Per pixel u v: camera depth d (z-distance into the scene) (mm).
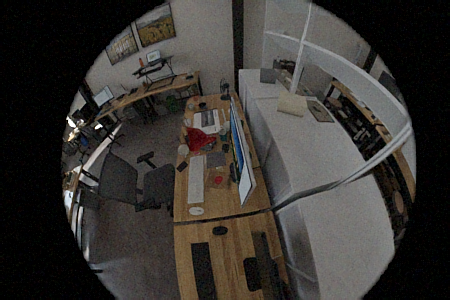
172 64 2020
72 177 915
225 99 1512
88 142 2435
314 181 578
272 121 800
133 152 2084
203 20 1370
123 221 1408
